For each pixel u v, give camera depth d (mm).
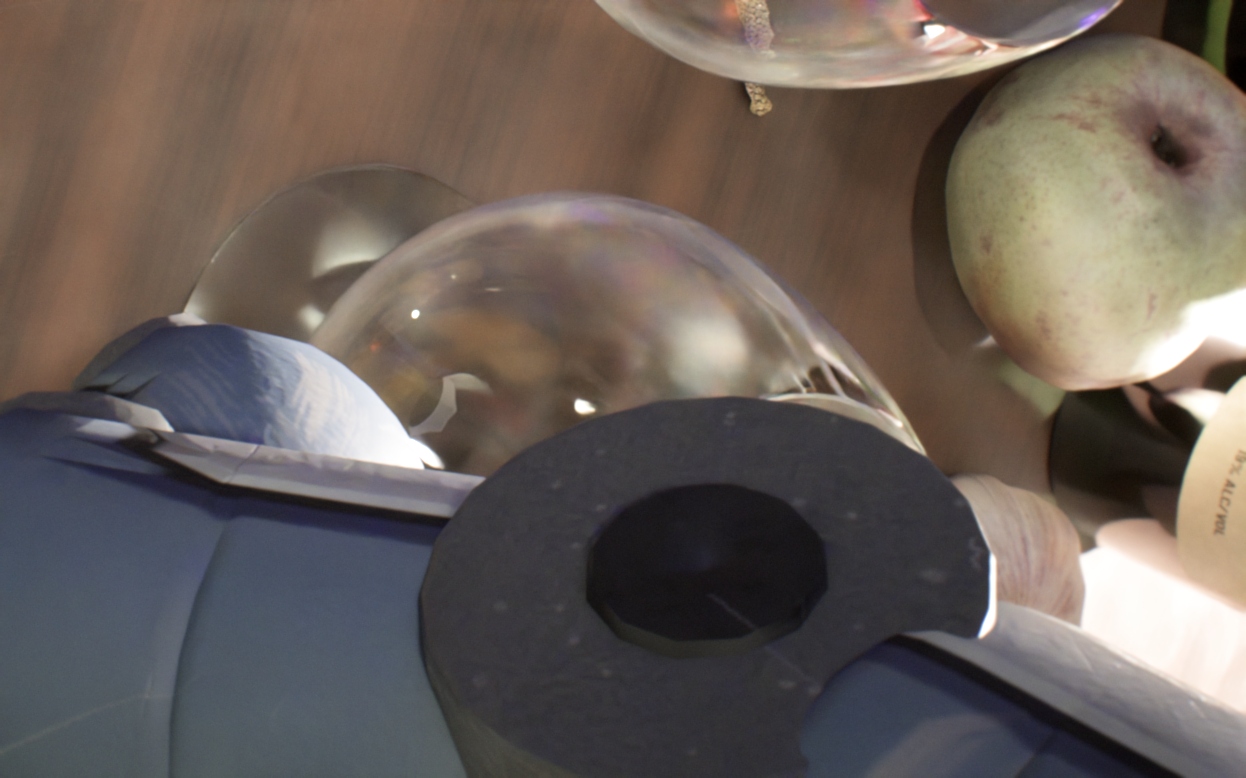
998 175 407
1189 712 51
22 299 355
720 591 56
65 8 349
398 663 57
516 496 61
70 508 63
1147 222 389
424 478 64
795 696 53
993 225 408
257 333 89
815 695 53
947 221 428
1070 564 444
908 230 447
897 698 51
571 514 60
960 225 419
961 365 463
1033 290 403
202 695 58
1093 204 393
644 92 408
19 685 60
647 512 59
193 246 368
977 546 57
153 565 61
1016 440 477
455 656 55
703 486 60
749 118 421
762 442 62
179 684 59
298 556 60
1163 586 516
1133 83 404
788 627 55
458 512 61
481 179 394
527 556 59
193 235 368
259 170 372
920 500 59
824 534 58
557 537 59
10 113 348
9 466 65
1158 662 523
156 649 59
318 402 86
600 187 407
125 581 60
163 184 363
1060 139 398
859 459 60
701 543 58
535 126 397
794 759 51
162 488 63
